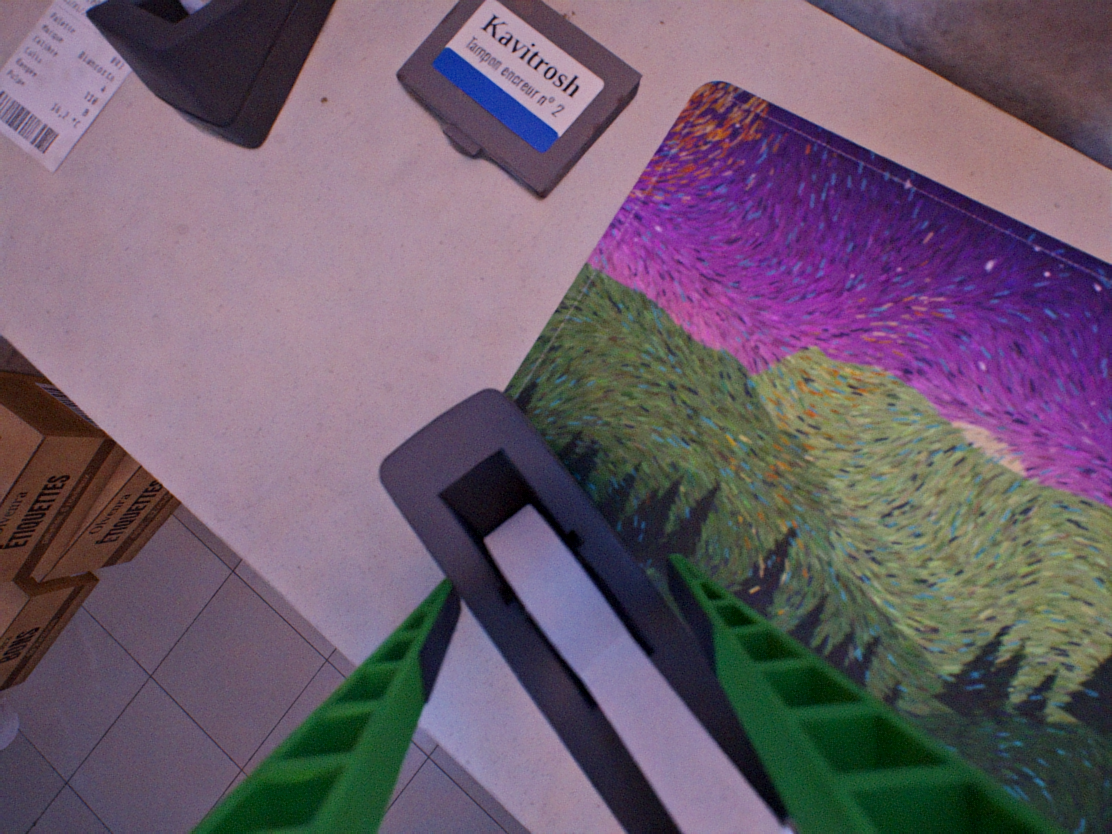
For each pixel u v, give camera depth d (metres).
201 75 0.246
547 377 0.256
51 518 0.971
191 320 0.287
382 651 0.120
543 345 0.257
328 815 0.073
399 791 1.106
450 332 0.268
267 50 0.267
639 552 0.242
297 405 0.274
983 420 0.230
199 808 1.155
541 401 0.255
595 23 0.275
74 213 0.303
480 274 0.269
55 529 0.992
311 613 0.262
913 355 0.236
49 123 0.309
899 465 0.232
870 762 0.084
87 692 1.214
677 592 0.151
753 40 0.264
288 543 0.267
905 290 0.239
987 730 0.218
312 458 0.270
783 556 0.234
